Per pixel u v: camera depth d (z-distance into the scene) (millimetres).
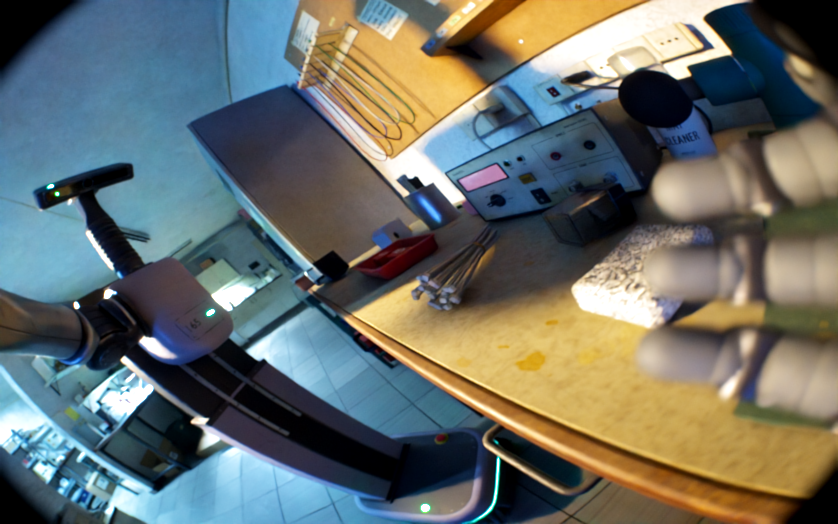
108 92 660
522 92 430
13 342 82
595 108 178
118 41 364
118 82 650
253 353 4241
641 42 182
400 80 564
